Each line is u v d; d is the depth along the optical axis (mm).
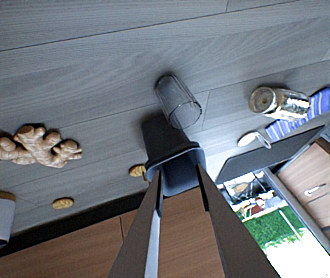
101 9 222
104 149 438
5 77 245
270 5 292
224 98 440
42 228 674
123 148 461
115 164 507
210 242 578
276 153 929
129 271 56
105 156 462
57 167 396
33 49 230
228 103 461
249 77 411
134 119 392
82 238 602
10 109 282
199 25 278
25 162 352
